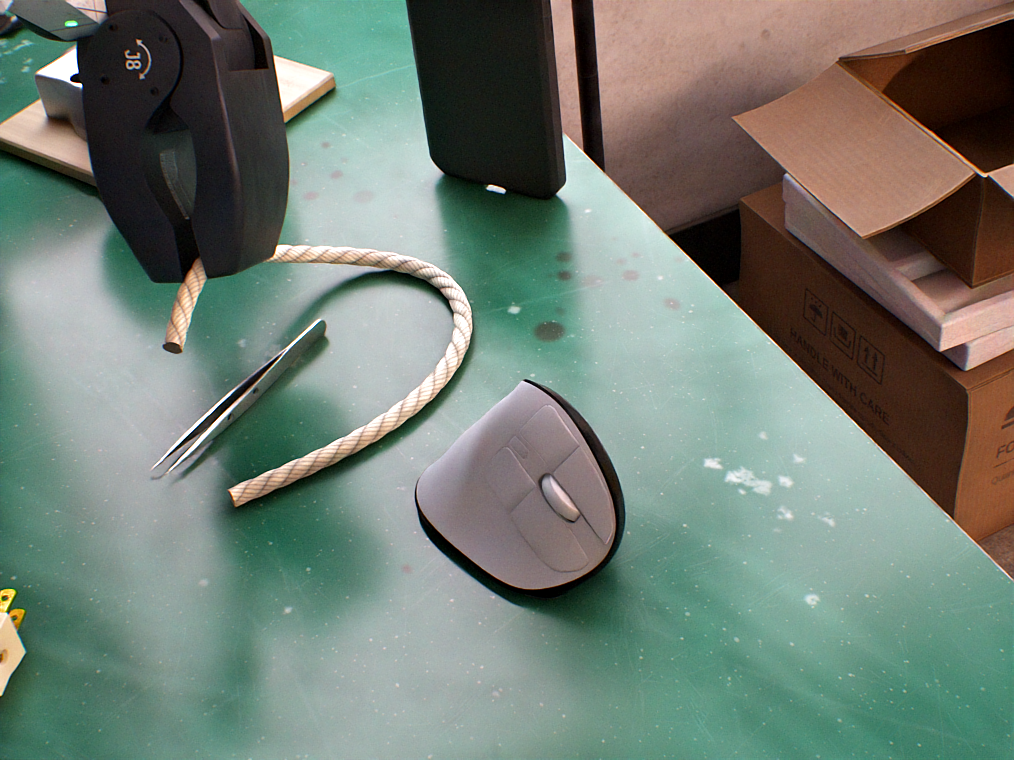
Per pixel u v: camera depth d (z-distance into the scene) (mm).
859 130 1554
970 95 1739
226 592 662
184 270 714
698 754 579
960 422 1576
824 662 604
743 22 1855
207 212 696
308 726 606
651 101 1864
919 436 1652
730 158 1971
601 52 1791
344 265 826
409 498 693
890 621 616
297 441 728
